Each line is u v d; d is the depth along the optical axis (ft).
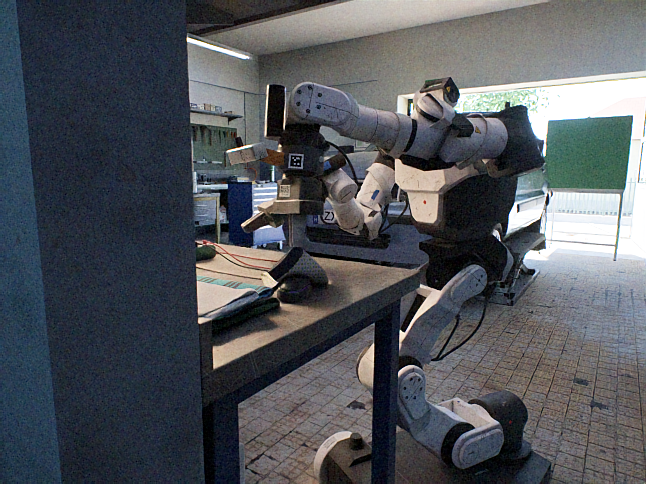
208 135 25.963
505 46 20.626
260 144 2.364
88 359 1.243
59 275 1.157
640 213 22.352
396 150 2.777
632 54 18.033
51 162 1.117
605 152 18.194
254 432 6.199
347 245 10.071
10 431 1.376
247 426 6.336
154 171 1.365
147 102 1.324
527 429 6.304
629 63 18.124
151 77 1.327
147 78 1.317
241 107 28.063
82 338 1.223
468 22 21.404
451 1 19.488
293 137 2.563
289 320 2.205
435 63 22.534
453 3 19.716
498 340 9.670
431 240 4.291
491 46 20.963
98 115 1.205
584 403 7.027
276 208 2.735
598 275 15.903
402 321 4.256
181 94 1.421
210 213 16.541
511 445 4.727
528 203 13.218
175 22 1.379
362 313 2.609
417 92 3.985
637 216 23.098
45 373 1.182
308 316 2.268
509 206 4.089
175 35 1.383
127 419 1.364
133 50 1.272
